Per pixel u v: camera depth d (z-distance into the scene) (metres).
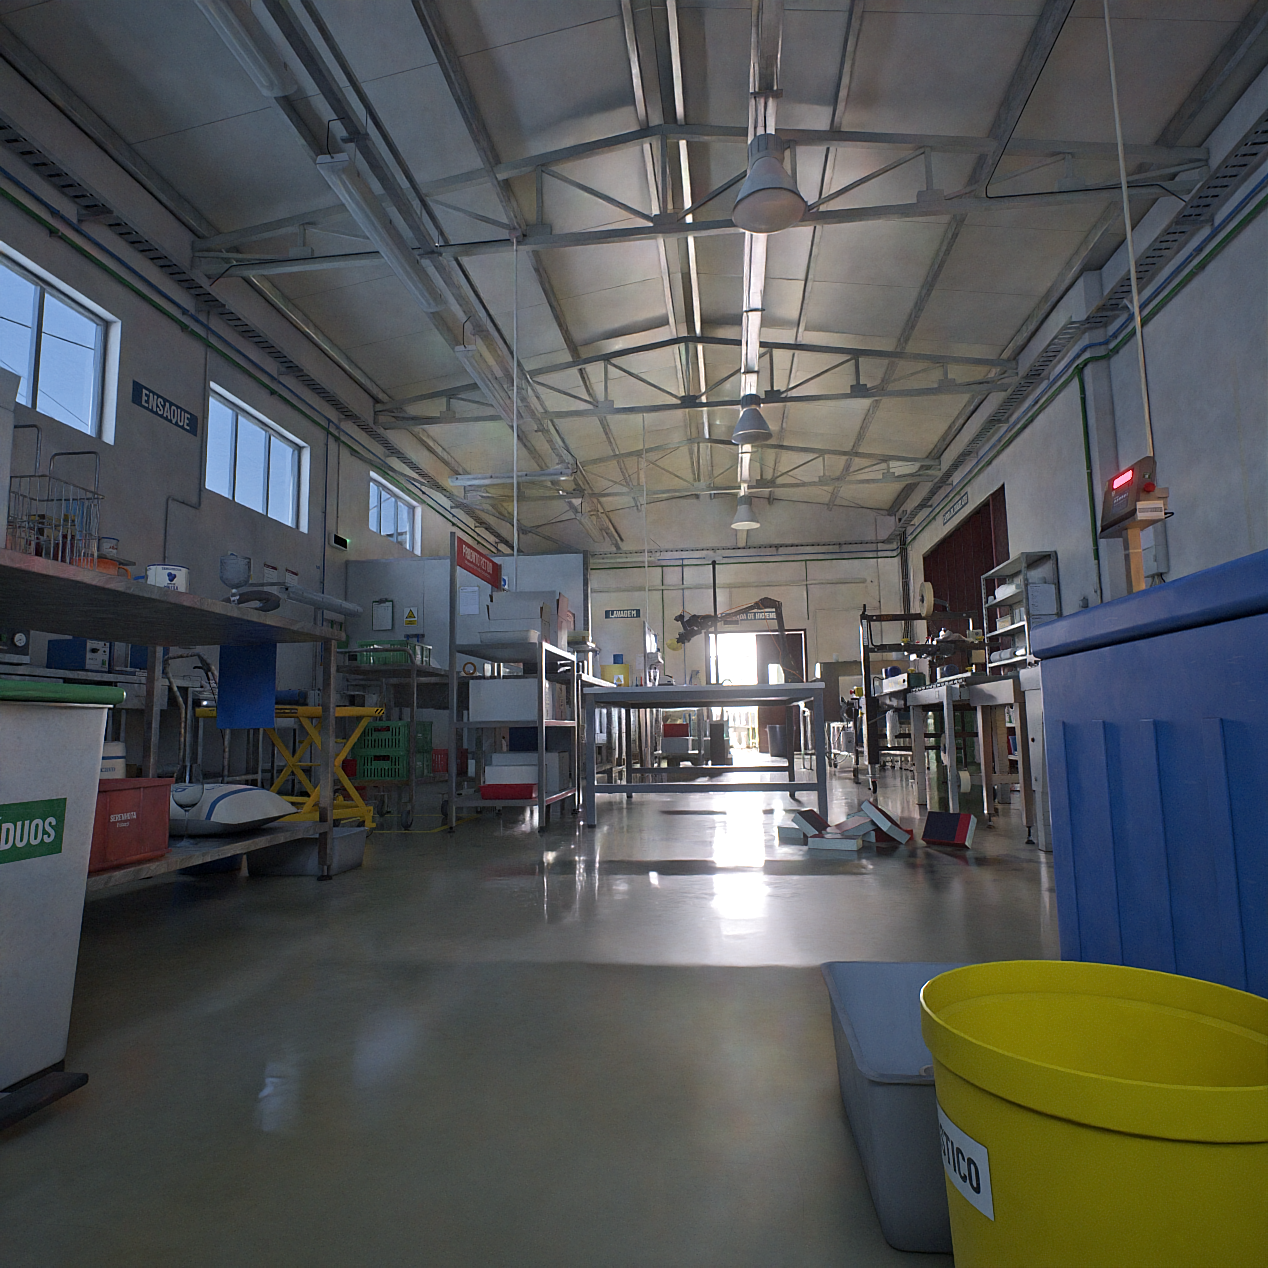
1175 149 5.617
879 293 8.199
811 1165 0.945
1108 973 0.694
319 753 6.790
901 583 15.252
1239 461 5.377
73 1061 1.282
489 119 5.923
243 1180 0.932
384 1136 1.030
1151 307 6.410
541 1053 1.289
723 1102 1.109
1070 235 6.899
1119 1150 0.474
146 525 5.867
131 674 4.839
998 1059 0.518
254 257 6.405
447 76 4.604
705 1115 1.073
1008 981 0.708
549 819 4.662
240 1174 0.945
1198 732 0.814
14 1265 0.785
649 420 12.036
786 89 5.758
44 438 4.999
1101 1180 0.478
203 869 2.999
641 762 8.670
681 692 4.242
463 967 1.766
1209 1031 0.635
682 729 9.358
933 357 9.041
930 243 7.277
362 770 4.521
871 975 1.158
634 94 5.925
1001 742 5.117
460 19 5.091
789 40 5.344
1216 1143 0.460
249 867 2.968
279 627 2.569
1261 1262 0.456
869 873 2.797
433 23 4.948
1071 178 5.690
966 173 6.340
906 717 7.810
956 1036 0.551
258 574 7.262
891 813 3.693
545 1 5.069
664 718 15.687
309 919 2.247
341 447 8.922
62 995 1.193
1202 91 5.176
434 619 8.761
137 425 5.805
